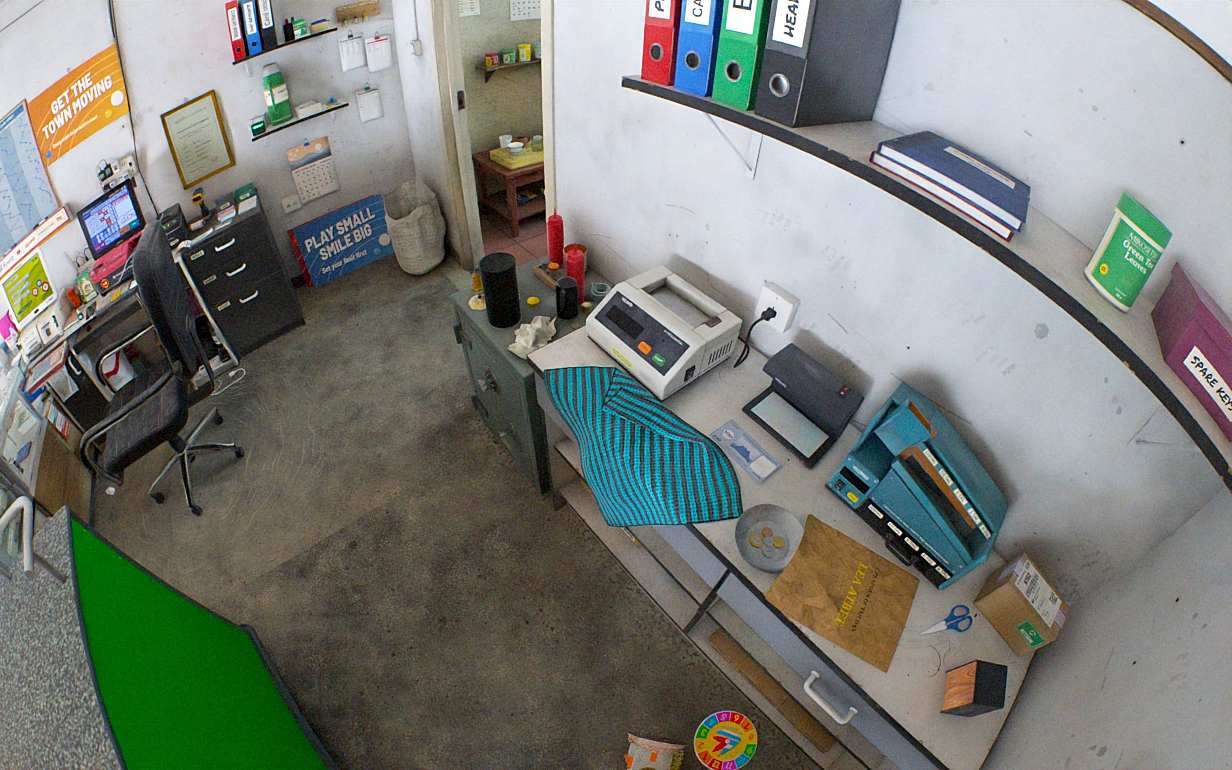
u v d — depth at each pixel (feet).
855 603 2.335
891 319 2.651
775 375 2.983
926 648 2.102
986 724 1.699
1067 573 2.009
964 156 1.565
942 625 2.171
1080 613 1.817
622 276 4.840
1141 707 0.748
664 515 2.853
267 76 5.265
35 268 3.230
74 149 3.386
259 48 4.572
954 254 2.107
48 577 1.285
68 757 0.641
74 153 3.424
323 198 7.769
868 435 2.476
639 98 3.411
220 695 2.269
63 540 1.489
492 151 8.930
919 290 2.398
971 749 1.616
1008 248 1.151
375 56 6.585
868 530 2.661
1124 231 0.894
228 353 6.685
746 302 3.644
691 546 2.868
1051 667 1.738
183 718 1.633
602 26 3.244
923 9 1.496
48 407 3.834
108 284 4.317
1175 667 0.676
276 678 3.337
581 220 4.940
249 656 3.242
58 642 1.064
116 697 1.154
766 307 3.358
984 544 2.067
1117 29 0.711
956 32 1.438
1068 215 1.442
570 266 4.321
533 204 9.836
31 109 2.176
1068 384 1.766
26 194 2.883
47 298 3.575
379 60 6.690
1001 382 2.150
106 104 3.458
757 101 1.717
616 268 4.857
